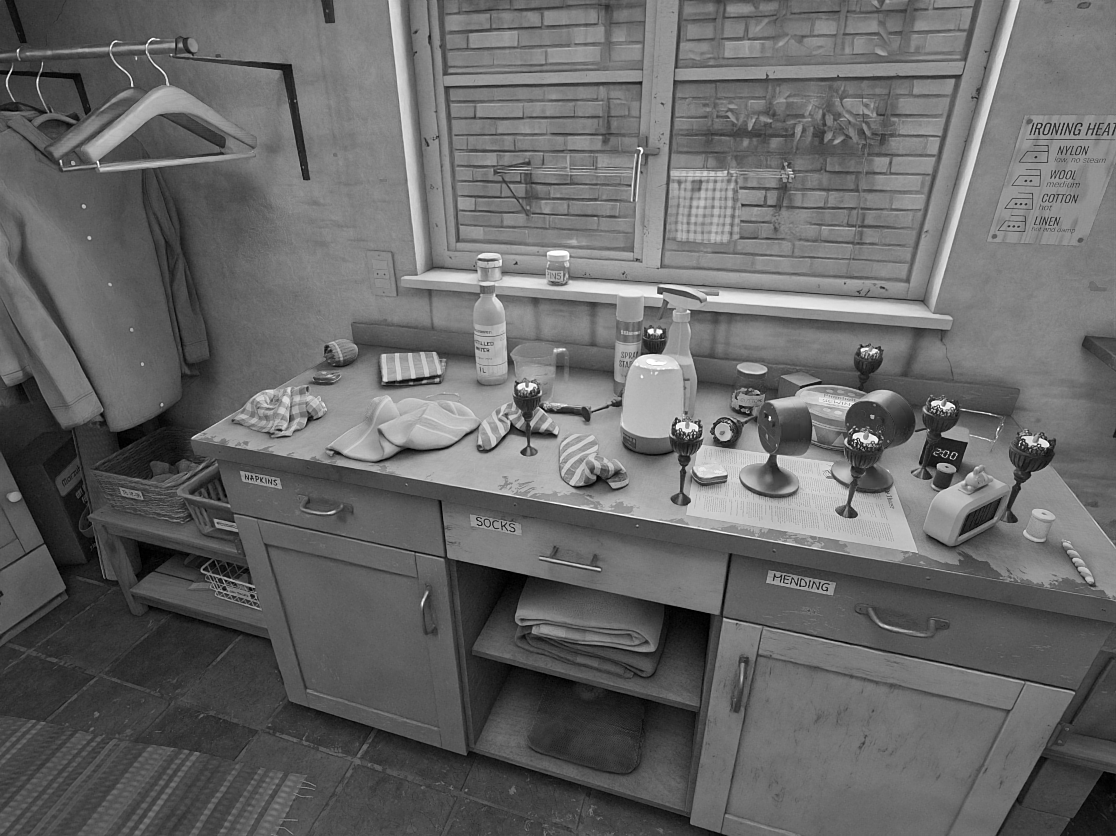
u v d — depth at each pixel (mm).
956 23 2258
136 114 1174
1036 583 832
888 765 1083
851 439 919
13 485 1861
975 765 1025
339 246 1620
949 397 1297
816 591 963
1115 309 1159
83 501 2248
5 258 1281
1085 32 1006
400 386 1448
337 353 1532
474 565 1315
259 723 1658
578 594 1339
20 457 2088
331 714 1677
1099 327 1180
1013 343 1237
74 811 1445
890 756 1073
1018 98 1069
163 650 1882
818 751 1120
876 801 1130
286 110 1498
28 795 1480
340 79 1424
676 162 2751
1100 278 1145
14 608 1908
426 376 1448
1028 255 1165
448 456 1155
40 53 1276
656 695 1247
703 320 1410
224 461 1262
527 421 1129
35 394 1545
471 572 1303
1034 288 1185
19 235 1319
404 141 1455
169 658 1854
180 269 1706
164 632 1947
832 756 1115
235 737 1618
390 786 1497
